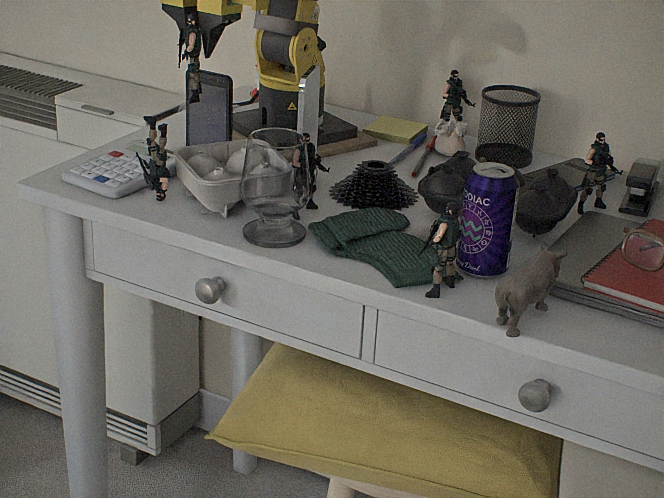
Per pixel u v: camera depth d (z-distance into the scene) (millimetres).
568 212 1292
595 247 1245
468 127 1643
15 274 2034
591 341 1088
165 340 1953
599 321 1126
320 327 1267
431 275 1184
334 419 1269
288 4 1470
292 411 1282
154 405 1980
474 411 1266
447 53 1616
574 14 1500
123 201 1343
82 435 1544
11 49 2056
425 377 1218
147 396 1976
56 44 1995
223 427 1294
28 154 1899
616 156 1545
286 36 1472
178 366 2015
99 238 1395
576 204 1407
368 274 1197
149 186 1391
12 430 2136
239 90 1772
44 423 2162
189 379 2063
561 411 1146
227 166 1379
